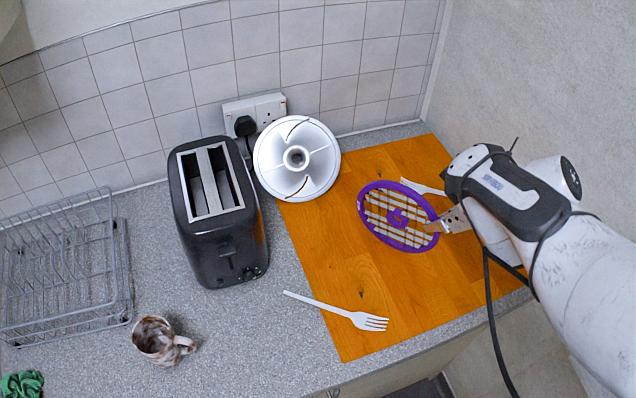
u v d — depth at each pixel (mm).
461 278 856
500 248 498
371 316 791
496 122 899
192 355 730
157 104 833
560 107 690
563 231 305
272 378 712
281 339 763
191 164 827
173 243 888
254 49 823
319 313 801
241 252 747
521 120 813
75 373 674
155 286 818
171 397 672
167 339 739
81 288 798
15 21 548
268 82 904
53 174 842
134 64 736
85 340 723
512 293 834
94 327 744
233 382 702
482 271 868
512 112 834
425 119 1207
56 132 766
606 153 607
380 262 878
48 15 577
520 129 825
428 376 1431
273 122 947
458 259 887
